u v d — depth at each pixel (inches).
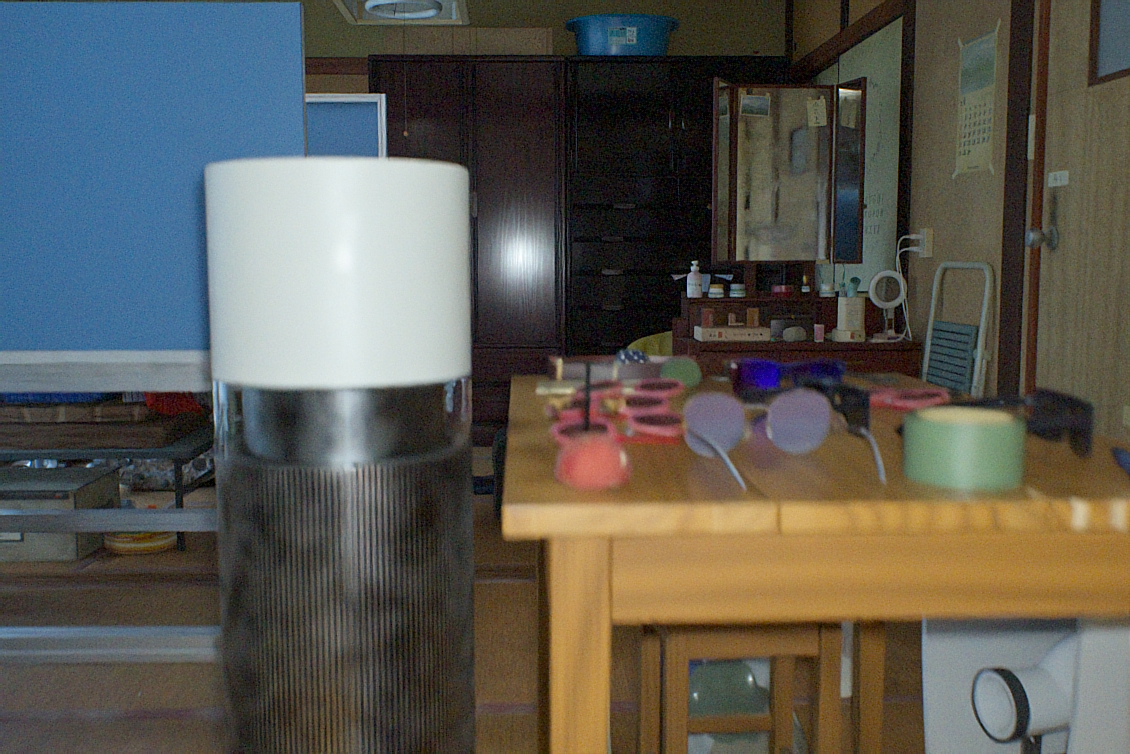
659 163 200.24
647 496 32.30
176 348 73.14
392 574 37.56
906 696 86.91
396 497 37.40
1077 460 37.86
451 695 39.78
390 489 37.26
